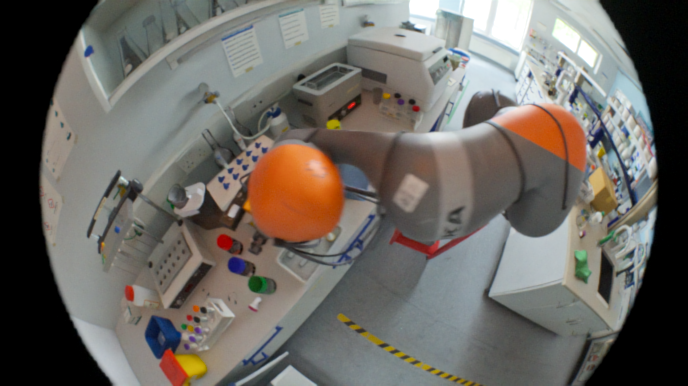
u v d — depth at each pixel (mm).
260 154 576
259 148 587
